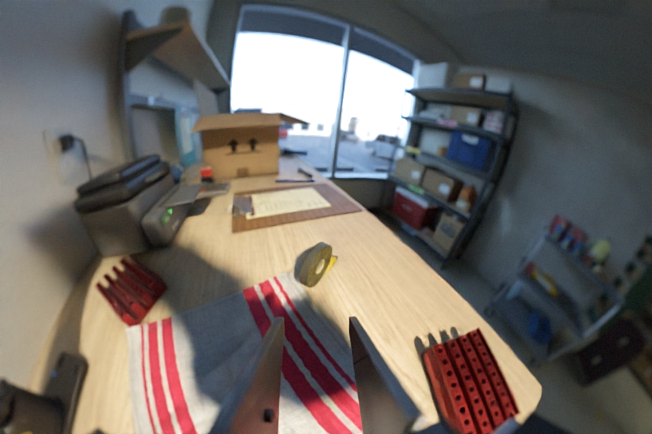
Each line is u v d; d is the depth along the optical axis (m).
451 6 0.508
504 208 1.103
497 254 1.203
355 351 0.069
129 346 0.076
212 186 0.462
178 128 0.512
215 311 0.161
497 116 0.778
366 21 0.881
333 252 0.290
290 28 1.582
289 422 0.080
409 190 1.879
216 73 0.548
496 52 0.802
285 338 0.154
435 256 1.641
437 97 1.336
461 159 1.163
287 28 1.574
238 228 0.310
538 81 0.418
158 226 0.198
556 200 0.607
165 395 0.060
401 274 0.258
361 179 1.986
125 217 0.154
